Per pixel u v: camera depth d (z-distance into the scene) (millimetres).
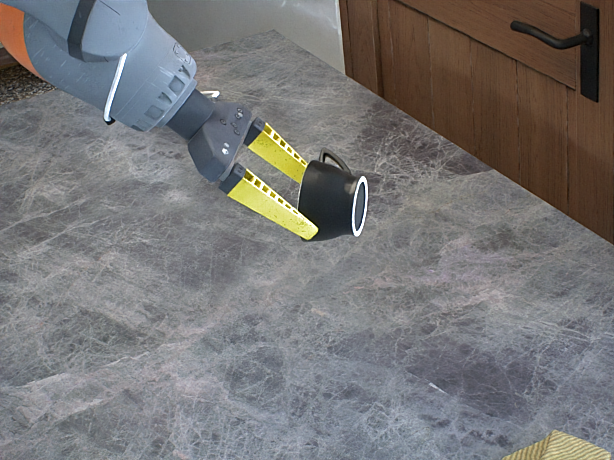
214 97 1613
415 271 1985
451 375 1772
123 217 2193
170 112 1528
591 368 1758
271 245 2081
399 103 2869
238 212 2174
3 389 1834
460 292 1930
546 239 2026
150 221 2175
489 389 1741
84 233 2162
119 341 1904
